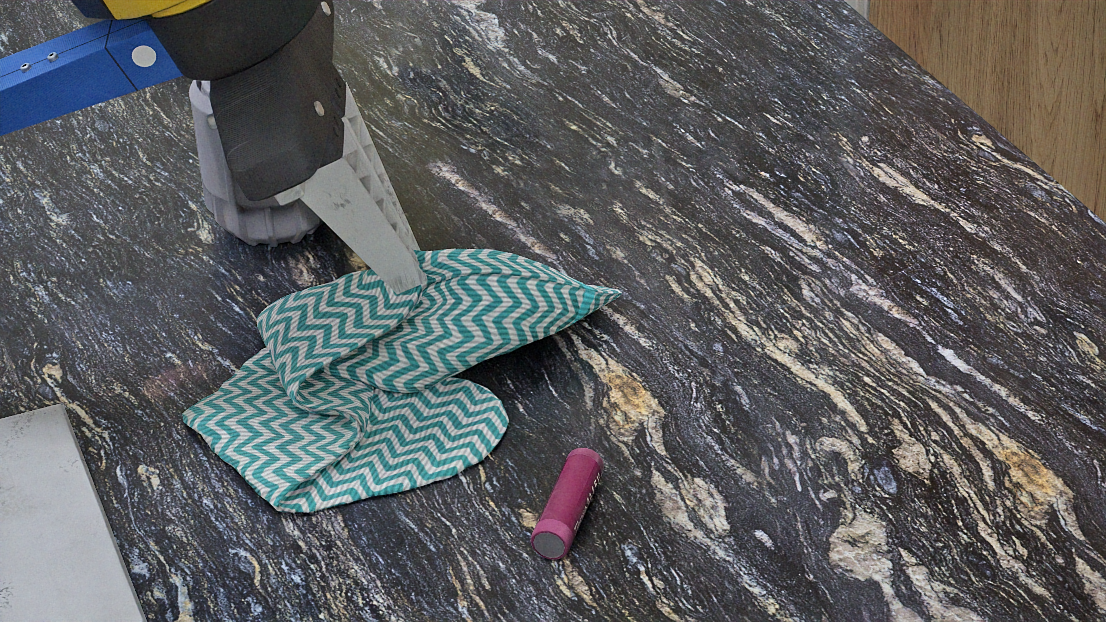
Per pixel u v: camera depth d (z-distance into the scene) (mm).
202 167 949
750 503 811
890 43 1102
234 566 791
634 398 866
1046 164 2199
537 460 836
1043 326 898
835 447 837
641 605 768
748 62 1089
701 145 1025
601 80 1078
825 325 903
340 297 875
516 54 1103
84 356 900
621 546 794
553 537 781
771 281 930
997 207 973
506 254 878
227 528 808
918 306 912
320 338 863
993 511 803
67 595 761
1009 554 784
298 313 874
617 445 842
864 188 989
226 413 849
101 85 807
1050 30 2133
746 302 918
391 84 1081
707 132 1034
